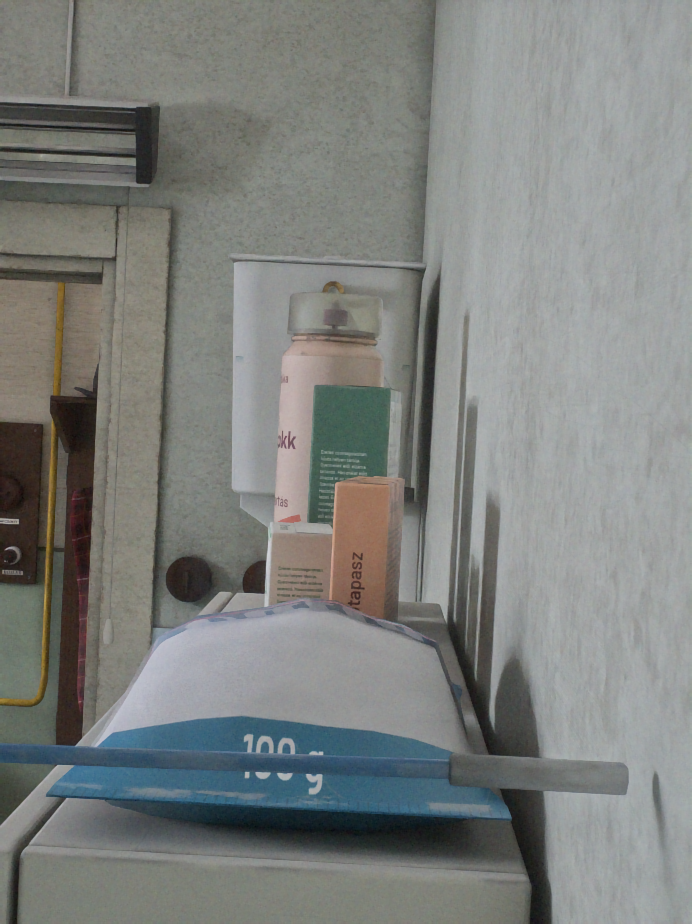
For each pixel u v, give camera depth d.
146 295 2.109
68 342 4.050
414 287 1.363
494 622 0.575
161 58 2.108
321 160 2.108
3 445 4.051
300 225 2.112
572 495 0.365
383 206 2.108
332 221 2.111
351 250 2.112
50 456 4.020
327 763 0.244
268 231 2.113
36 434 4.048
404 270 1.354
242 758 0.245
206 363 2.123
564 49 0.434
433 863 0.378
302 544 0.665
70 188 2.118
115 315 2.111
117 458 2.119
